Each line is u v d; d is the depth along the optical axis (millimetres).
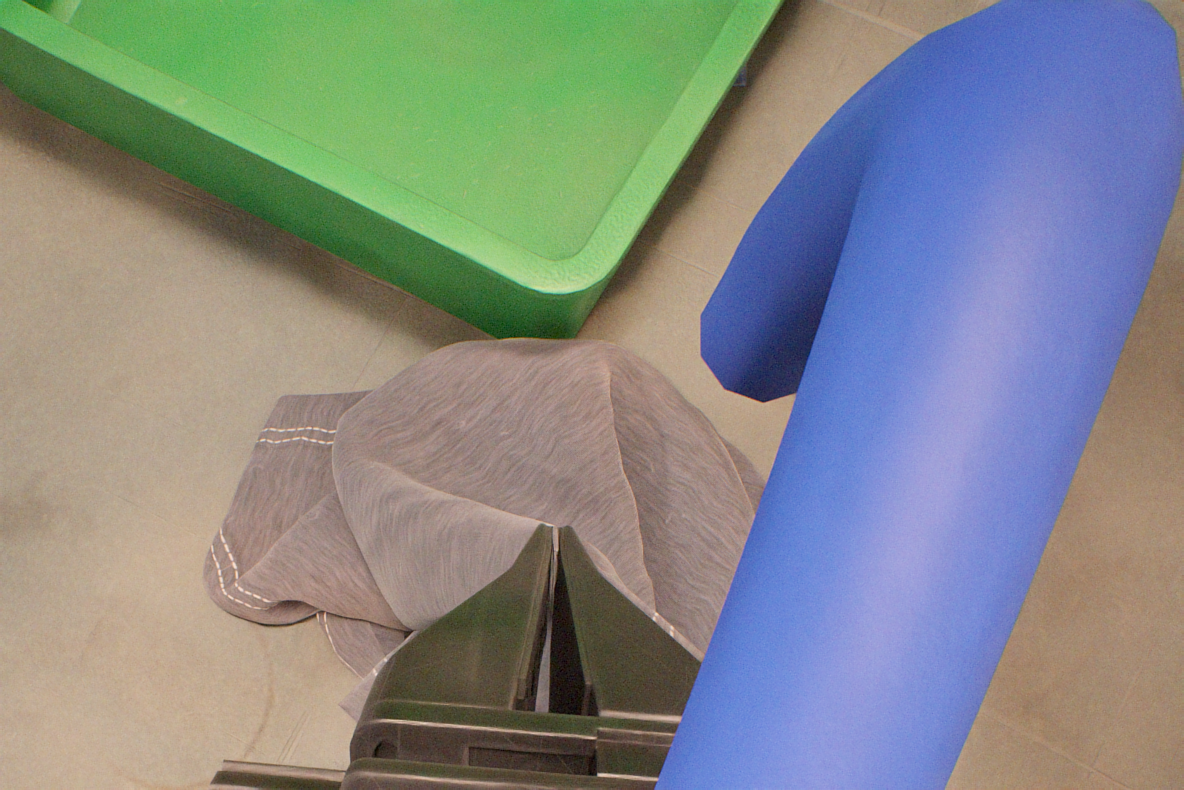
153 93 228
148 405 304
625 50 288
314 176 224
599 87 289
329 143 296
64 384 308
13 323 310
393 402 270
